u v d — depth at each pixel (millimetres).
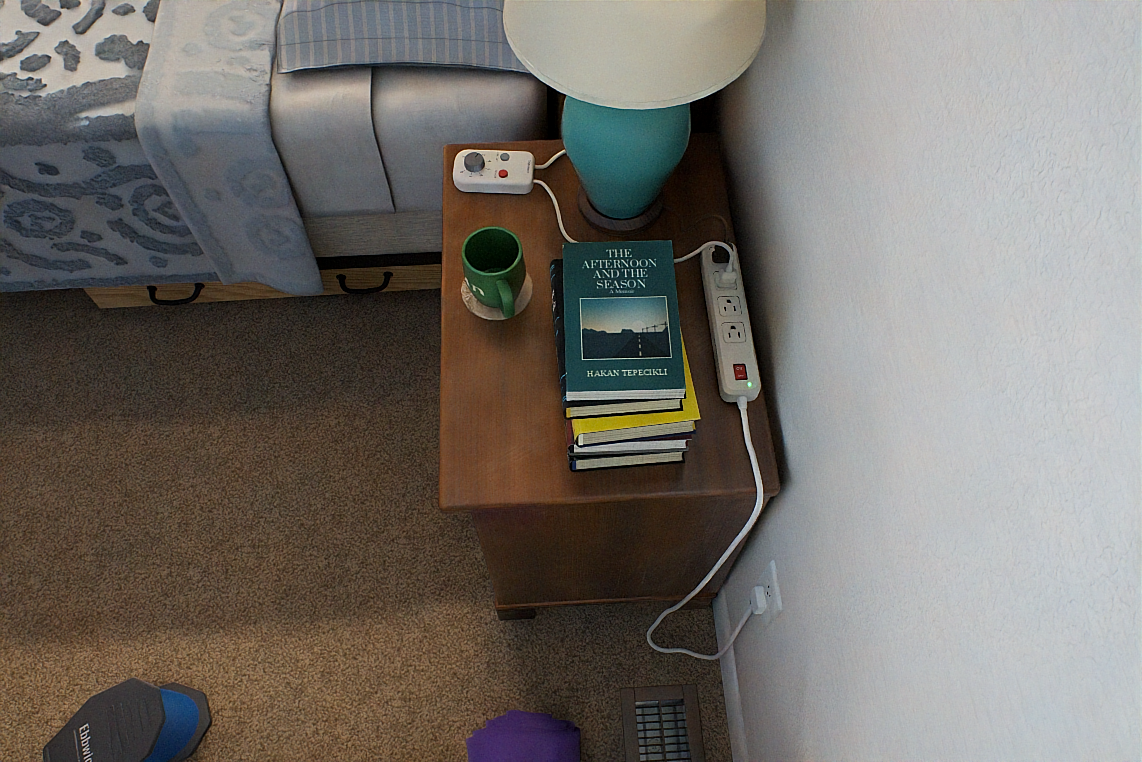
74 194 1546
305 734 1574
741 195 1319
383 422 1859
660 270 1030
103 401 1883
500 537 1252
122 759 1465
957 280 646
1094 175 481
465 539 1740
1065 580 528
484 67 1480
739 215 1339
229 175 1510
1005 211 574
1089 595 505
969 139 617
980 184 605
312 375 1911
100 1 1550
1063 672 535
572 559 1366
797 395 1076
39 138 1433
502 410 1158
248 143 1451
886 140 763
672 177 1340
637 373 967
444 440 1139
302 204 1613
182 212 1584
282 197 1563
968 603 654
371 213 1646
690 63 917
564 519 1200
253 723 1583
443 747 1564
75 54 1488
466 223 1300
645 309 1006
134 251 1705
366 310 1988
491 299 1190
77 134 1427
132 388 1897
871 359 825
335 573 1709
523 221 1302
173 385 1901
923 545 729
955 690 684
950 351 663
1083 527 507
